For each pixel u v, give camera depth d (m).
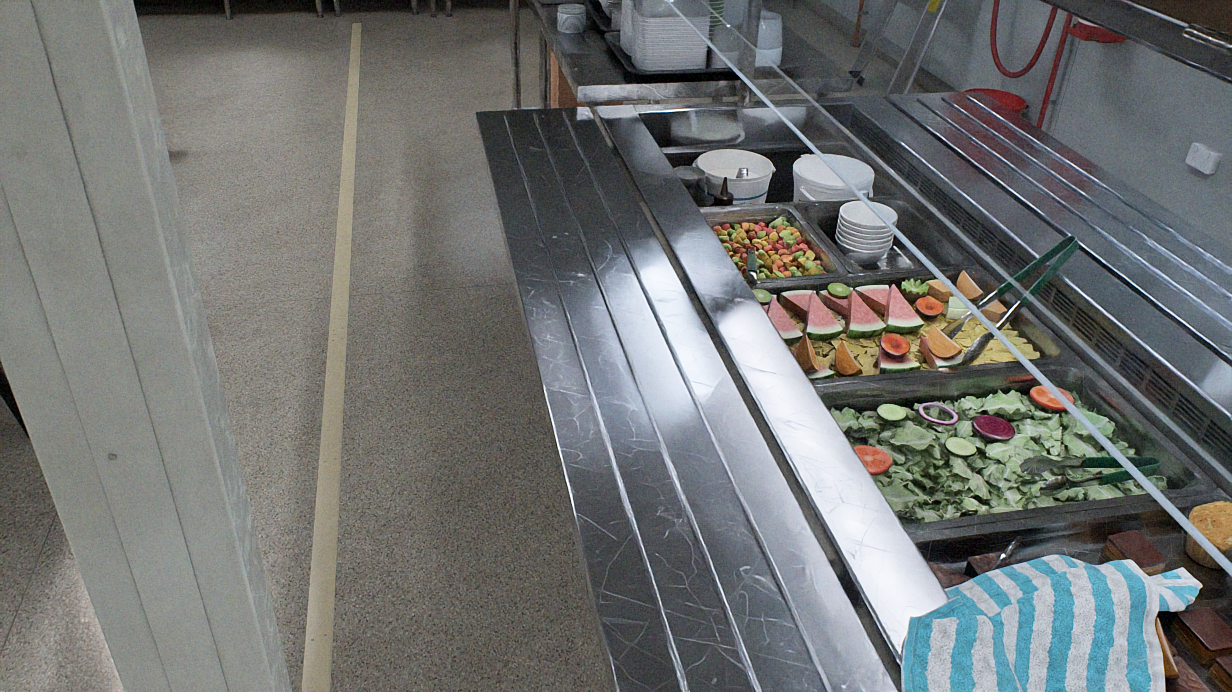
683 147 2.340
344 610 2.078
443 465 2.487
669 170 1.976
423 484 2.424
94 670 1.931
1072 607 1.098
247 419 2.623
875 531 1.109
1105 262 1.693
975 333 1.714
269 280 3.259
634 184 1.937
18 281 0.773
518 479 2.450
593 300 1.528
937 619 0.970
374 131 4.435
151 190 0.758
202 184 3.891
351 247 3.476
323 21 5.956
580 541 1.085
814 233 1.970
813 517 1.144
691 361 1.391
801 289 1.795
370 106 4.711
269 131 4.396
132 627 0.991
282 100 4.745
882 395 1.530
